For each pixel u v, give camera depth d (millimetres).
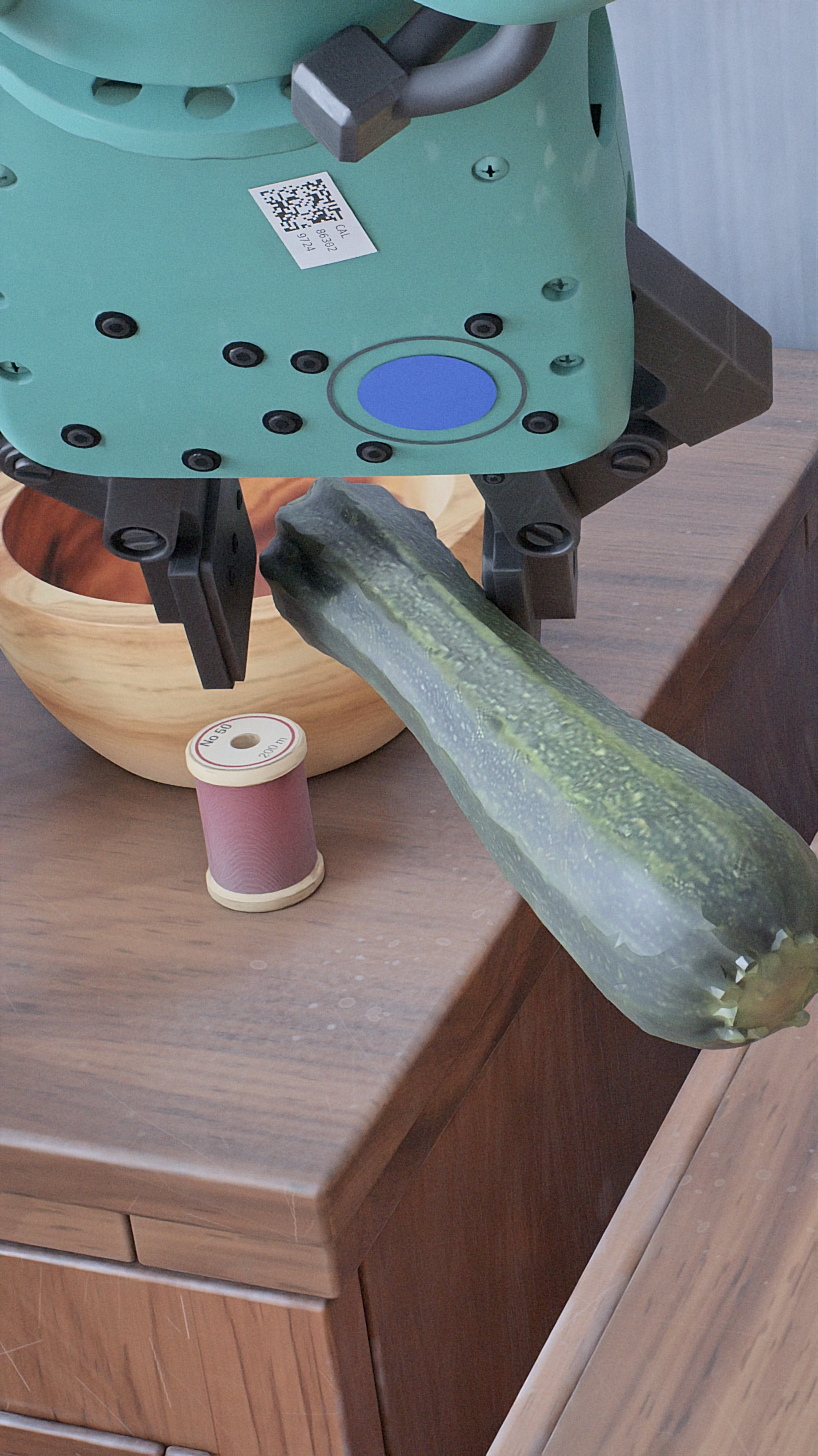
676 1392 623
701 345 470
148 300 431
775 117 1008
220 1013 697
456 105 371
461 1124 733
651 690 819
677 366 475
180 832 768
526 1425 617
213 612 518
